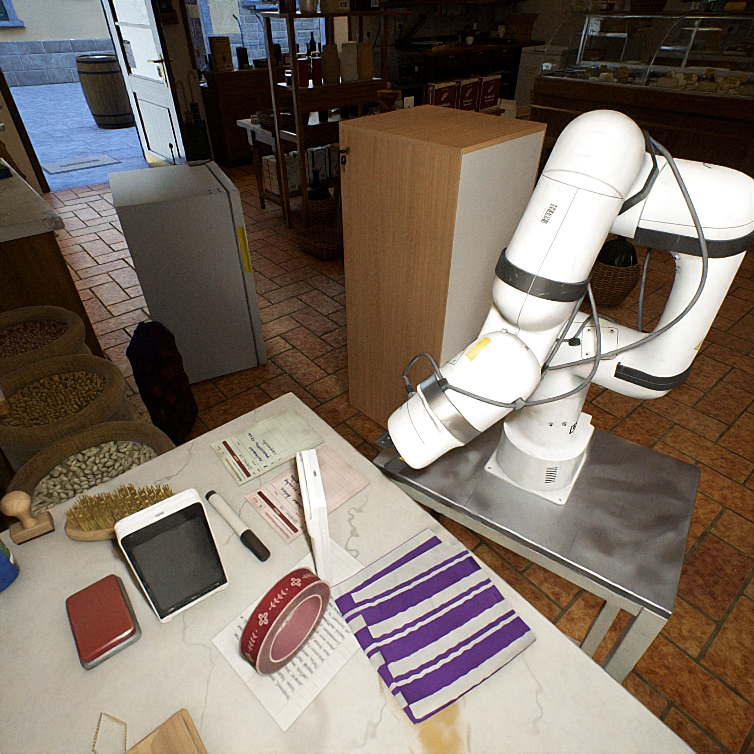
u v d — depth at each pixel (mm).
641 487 776
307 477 518
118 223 4002
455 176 1311
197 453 772
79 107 7966
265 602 479
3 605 584
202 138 4949
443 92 2605
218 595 590
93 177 4988
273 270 3324
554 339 524
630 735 480
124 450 1167
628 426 2116
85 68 6309
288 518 674
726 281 489
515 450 746
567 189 434
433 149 1325
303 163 3417
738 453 1993
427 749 471
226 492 712
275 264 3401
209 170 2216
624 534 709
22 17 9177
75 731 485
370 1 3250
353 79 3446
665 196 470
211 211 1941
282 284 3163
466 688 501
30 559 630
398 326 1750
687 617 1475
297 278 3229
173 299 2070
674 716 1276
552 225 438
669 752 470
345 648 541
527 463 740
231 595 590
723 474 1909
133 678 521
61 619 570
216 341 2266
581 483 783
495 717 491
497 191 1466
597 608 1494
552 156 455
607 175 426
